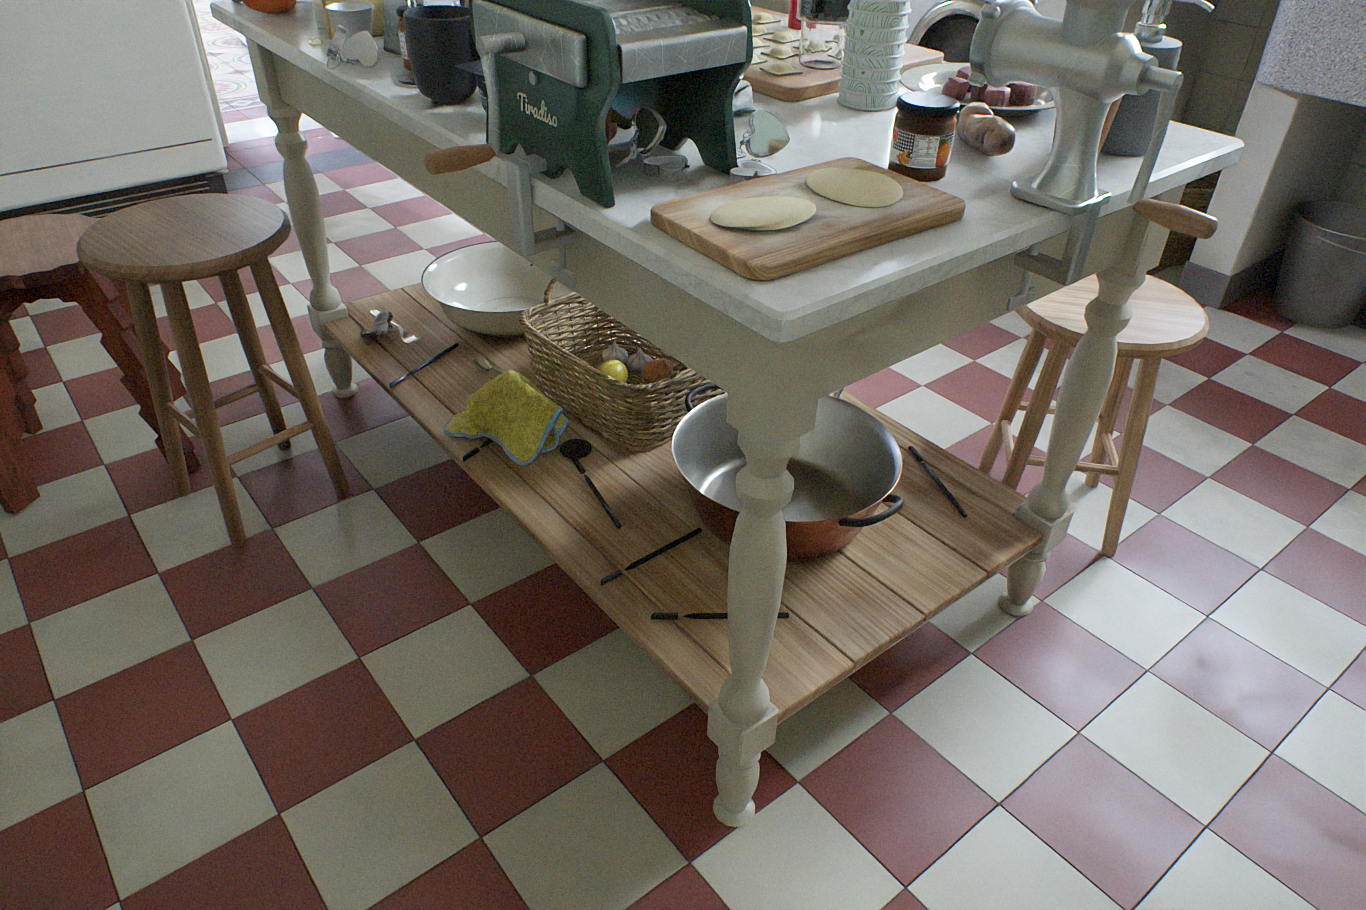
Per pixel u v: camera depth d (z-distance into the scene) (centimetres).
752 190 94.2
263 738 139.1
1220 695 150.2
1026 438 167.5
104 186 276.1
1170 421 214.9
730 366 90.2
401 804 130.8
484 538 176.4
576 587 166.4
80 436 199.7
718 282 81.0
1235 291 262.9
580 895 120.9
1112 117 103.7
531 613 161.0
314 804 130.5
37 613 158.2
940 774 136.9
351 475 191.0
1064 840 128.8
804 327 78.0
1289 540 181.7
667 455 165.3
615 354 186.3
